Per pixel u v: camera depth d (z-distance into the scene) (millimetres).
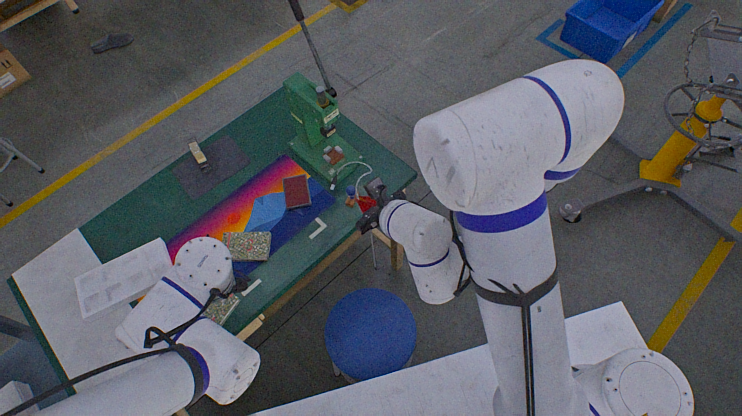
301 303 1966
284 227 1291
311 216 1305
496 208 520
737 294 1883
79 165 2419
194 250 805
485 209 526
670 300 1887
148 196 1371
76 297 1213
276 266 1233
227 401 724
